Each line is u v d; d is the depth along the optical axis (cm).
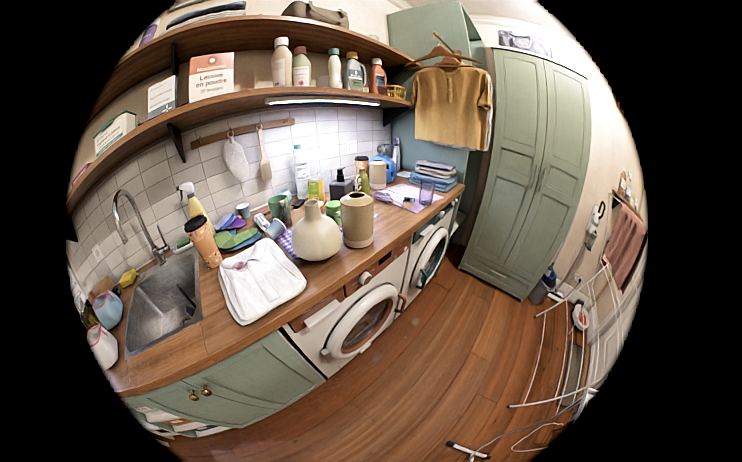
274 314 32.7
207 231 39.7
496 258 119.9
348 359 88.7
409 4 60.7
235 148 57.2
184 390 17.0
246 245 53.8
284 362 42.6
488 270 129.7
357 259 47.3
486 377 67.6
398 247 68.3
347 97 65.1
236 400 32.0
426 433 46.6
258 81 53.1
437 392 69.1
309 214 41.3
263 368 37.9
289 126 73.9
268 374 40.4
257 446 33.5
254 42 35.7
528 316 94.8
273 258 44.9
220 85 33.8
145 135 20.6
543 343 67.7
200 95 30.2
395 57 69.7
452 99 69.0
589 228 58.0
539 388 38.6
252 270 39.8
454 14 38.7
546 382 38.5
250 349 31.6
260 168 69.7
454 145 88.9
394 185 97.8
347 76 65.7
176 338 21.7
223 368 27.4
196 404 20.0
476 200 156.0
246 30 25.2
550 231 76.6
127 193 22.8
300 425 54.3
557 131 48.7
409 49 77.7
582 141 34.1
